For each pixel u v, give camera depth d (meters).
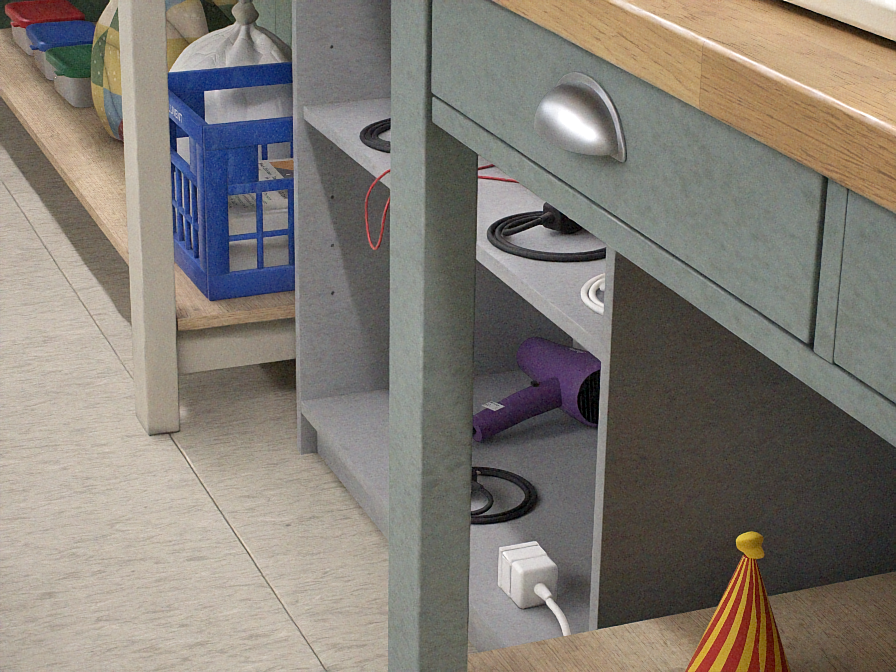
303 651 2.228
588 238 2.071
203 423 2.784
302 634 2.269
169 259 2.665
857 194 0.978
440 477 1.607
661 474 1.839
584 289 1.915
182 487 2.600
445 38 1.445
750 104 0.994
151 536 2.474
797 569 1.938
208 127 2.681
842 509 1.933
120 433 2.750
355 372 2.683
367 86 2.549
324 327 2.643
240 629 2.270
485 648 2.210
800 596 1.861
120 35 2.599
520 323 2.751
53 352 3.012
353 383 2.688
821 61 0.990
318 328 2.641
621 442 1.811
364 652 2.228
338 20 2.505
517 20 1.325
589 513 2.376
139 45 2.551
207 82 2.962
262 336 2.781
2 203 3.660
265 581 2.373
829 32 1.047
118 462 2.665
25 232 3.513
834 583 1.885
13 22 3.999
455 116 1.451
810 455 1.896
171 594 2.341
